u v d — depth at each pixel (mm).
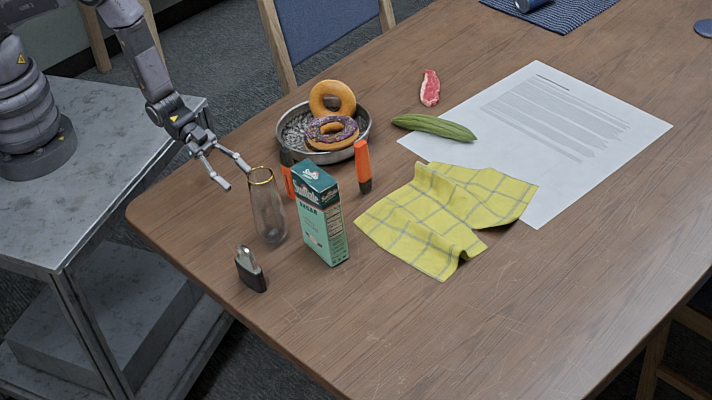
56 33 3362
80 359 1894
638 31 2002
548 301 1323
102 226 1582
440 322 1306
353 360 1255
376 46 2031
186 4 3825
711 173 1546
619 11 2091
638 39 1971
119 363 1881
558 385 1185
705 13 2057
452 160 1642
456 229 1471
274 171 1656
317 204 1348
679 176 1547
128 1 1405
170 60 3549
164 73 1484
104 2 1383
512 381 1199
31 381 1963
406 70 1929
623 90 1797
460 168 1616
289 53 2286
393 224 1494
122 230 2654
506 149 1657
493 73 1891
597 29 2023
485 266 1399
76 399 1914
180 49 3622
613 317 1282
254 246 1481
